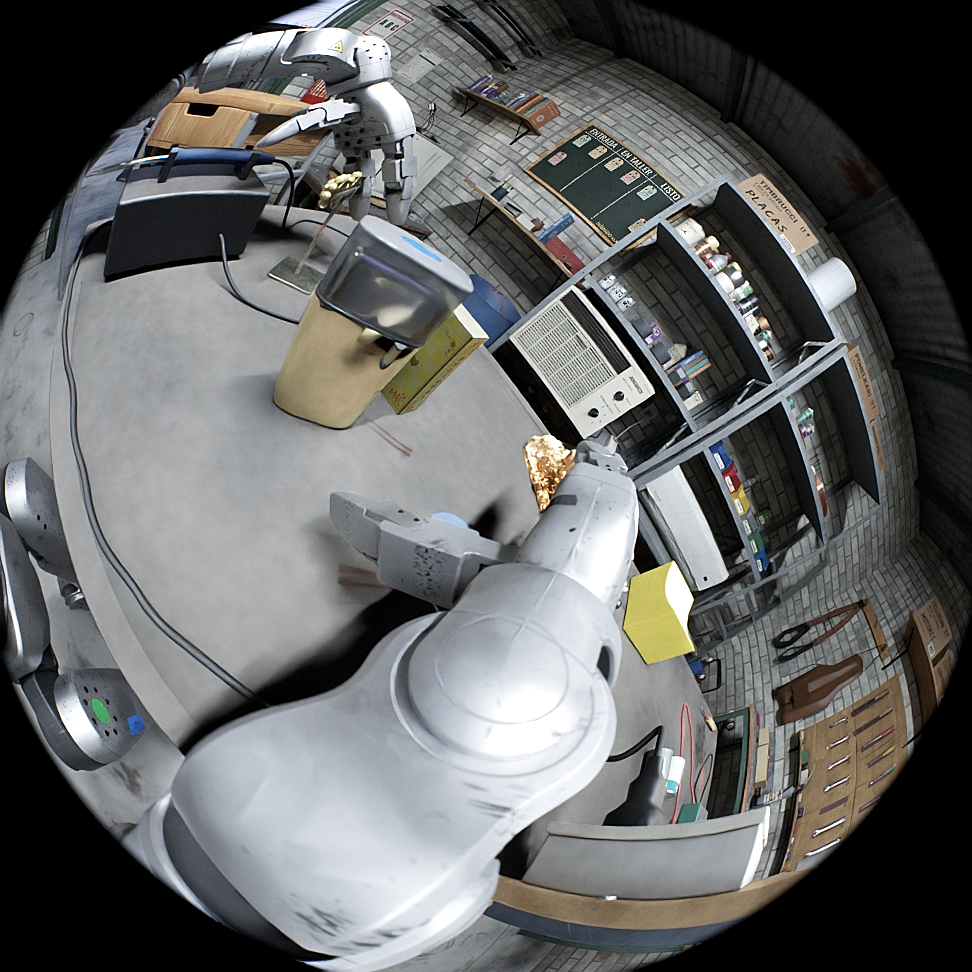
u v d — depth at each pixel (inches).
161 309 5.25
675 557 64.27
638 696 12.68
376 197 56.55
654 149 39.00
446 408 12.54
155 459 4.54
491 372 16.87
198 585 4.44
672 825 2.62
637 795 4.29
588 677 2.38
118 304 3.97
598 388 53.27
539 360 54.92
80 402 3.00
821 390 43.90
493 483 12.38
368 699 2.01
